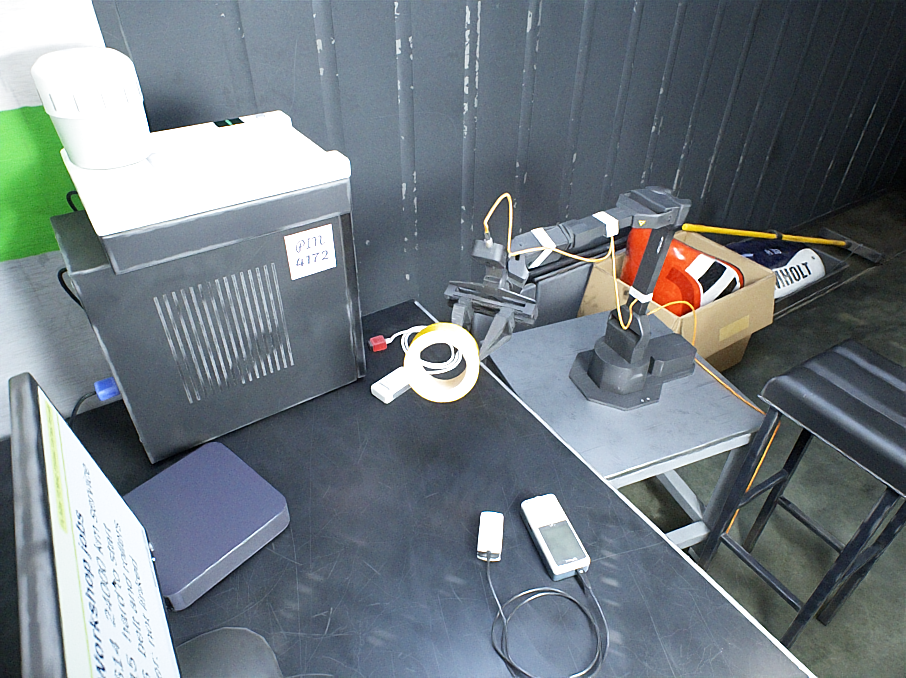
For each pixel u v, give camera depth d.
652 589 0.828
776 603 1.593
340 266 0.986
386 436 1.043
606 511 0.928
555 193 2.057
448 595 0.817
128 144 0.800
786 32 2.298
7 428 1.061
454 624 0.786
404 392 1.131
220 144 0.926
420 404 1.106
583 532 0.898
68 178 0.915
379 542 0.879
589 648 0.764
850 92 2.792
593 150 2.051
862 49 2.658
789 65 2.419
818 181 3.075
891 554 1.713
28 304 0.976
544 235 1.027
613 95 1.969
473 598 0.814
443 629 0.780
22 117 0.846
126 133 0.792
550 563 0.829
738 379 2.295
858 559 1.309
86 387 1.103
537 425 1.069
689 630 0.784
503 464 0.998
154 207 0.732
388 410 1.093
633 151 2.167
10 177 0.874
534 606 0.806
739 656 0.759
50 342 1.026
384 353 1.220
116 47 1.160
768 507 1.585
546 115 1.856
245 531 0.836
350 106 1.494
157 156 0.884
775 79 2.416
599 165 2.106
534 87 1.776
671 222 1.121
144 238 0.746
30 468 0.494
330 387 1.113
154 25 1.186
